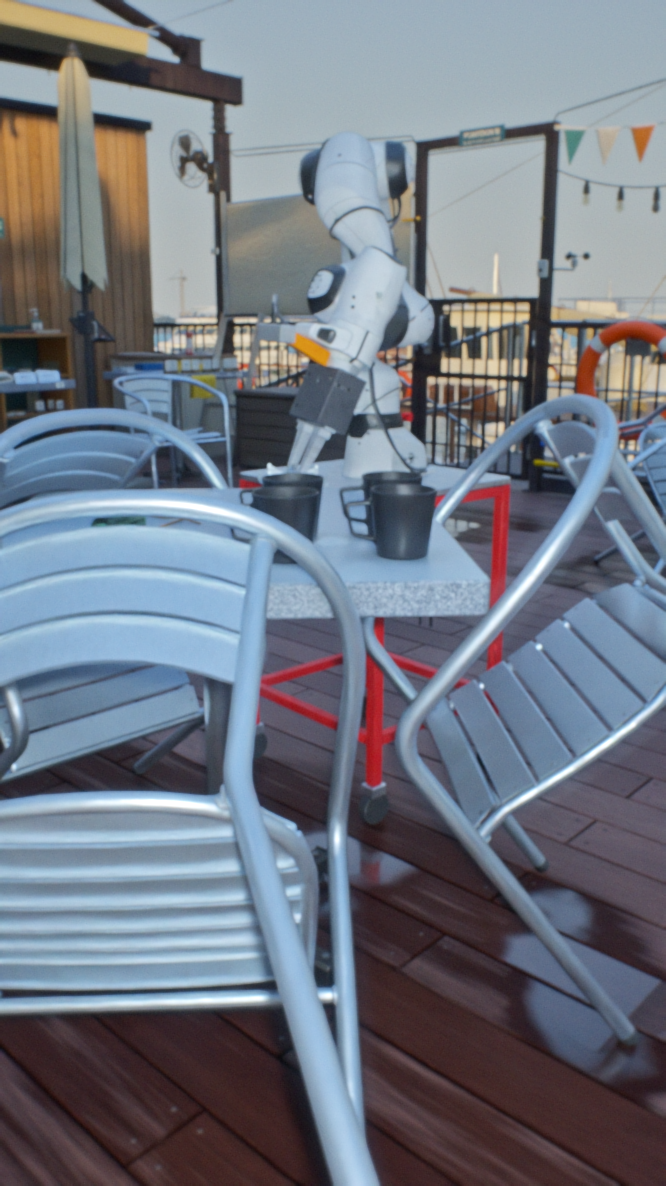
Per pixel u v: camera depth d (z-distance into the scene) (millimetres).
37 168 7154
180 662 953
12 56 6092
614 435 1229
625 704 1342
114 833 922
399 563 1252
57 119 7192
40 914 1026
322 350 1485
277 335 1423
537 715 1486
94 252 5624
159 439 1782
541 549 1173
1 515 1046
